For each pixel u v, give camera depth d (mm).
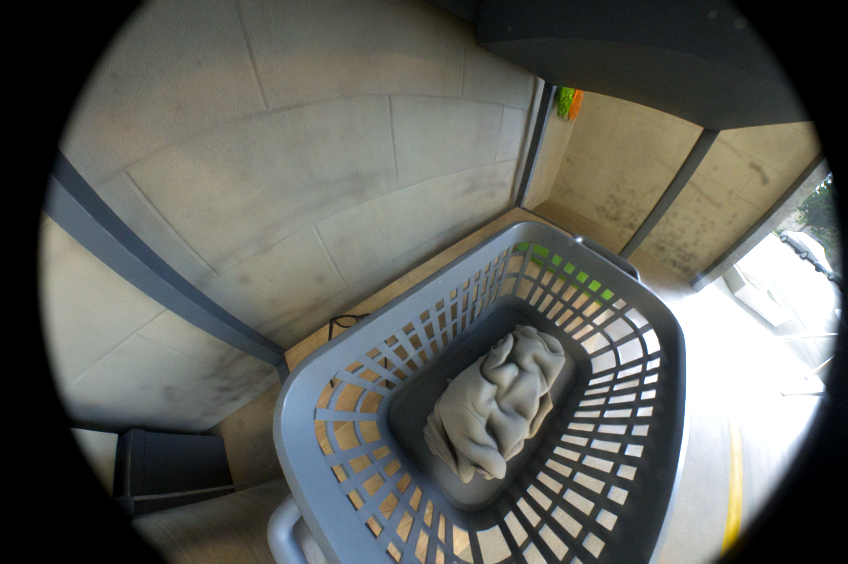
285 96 161
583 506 228
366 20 151
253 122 153
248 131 155
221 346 257
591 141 899
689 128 452
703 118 164
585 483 266
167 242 133
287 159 214
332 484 95
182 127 96
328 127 228
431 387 319
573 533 189
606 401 201
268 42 106
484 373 250
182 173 119
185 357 198
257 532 84
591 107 779
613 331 569
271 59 121
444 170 461
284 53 126
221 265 210
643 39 85
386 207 409
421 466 222
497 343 362
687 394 101
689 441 251
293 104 175
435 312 249
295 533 115
